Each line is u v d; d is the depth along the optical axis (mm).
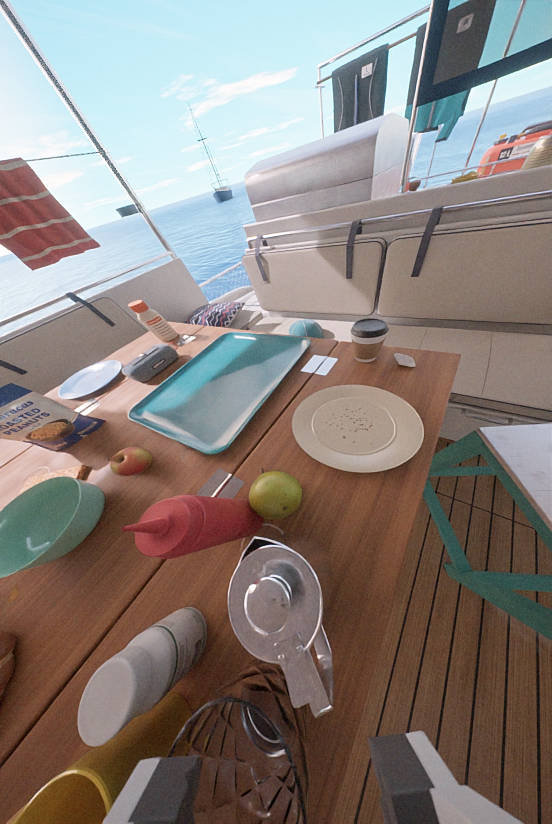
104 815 151
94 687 154
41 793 130
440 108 1397
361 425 347
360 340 392
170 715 178
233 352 593
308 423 370
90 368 694
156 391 525
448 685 536
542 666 527
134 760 144
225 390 486
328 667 168
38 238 868
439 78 480
